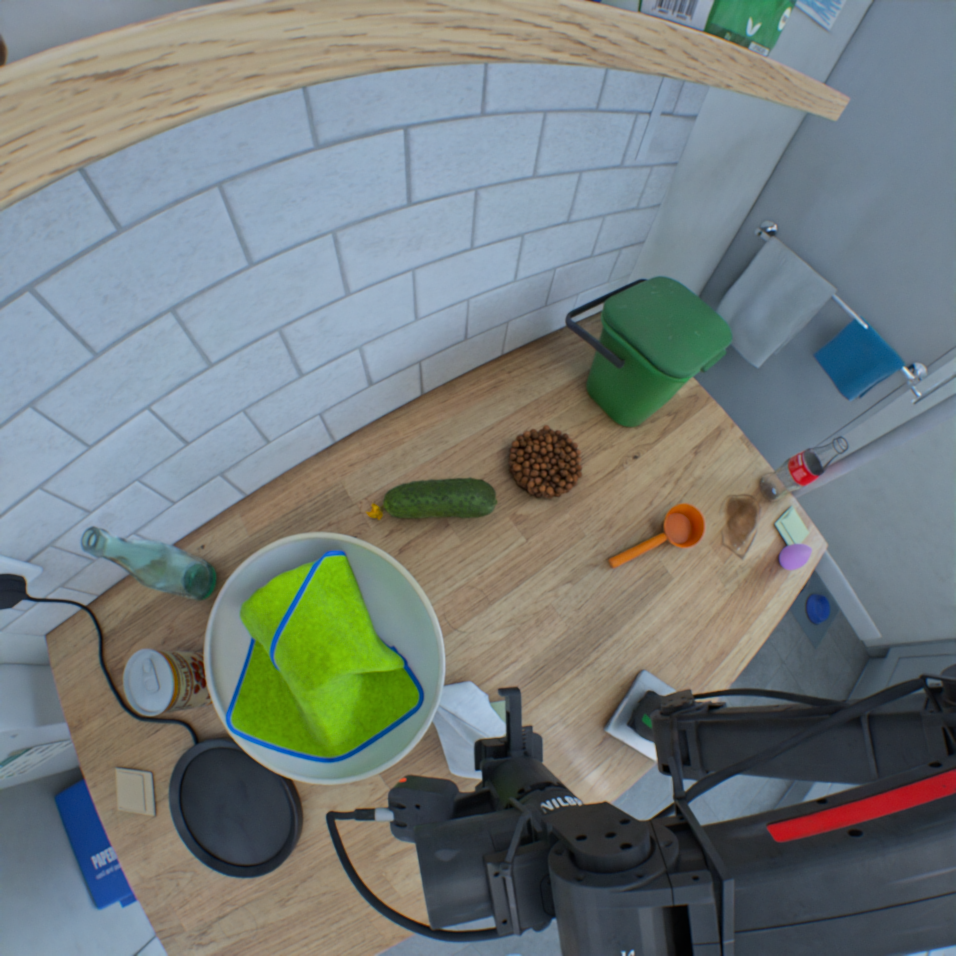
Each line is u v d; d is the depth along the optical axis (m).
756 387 0.939
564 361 0.635
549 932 0.856
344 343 0.402
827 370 0.671
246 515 0.491
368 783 0.372
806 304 0.640
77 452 0.258
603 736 0.411
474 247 0.395
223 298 0.265
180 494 0.403
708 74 0.134
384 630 0.434
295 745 0.357
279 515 0.495
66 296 0.170
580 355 0.644
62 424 0.230
